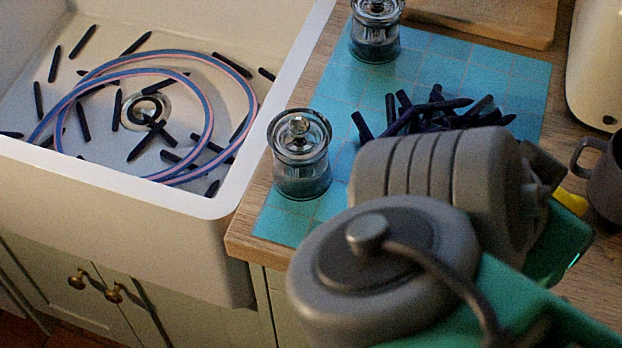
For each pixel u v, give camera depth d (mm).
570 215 430
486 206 300
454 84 887
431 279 244
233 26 1228
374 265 255
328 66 908
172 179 1076
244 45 1258
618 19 706
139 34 1291
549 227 433
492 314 227
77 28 1307
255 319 1085
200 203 811
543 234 434
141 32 1293
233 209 806
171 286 1019
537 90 880
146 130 1162
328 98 878
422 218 270
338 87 887
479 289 247
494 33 922
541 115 857
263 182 813
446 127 785
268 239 770
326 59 916
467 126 818
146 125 1170
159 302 1205
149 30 1296
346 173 816
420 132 796
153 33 1291
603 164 728
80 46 1267
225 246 855
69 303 1425
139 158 1133
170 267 958
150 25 1297
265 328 1073
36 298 1467
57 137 1128
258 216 787
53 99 1209
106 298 1164
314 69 907
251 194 804
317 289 260
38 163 847
